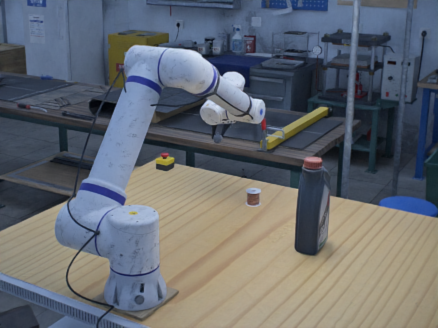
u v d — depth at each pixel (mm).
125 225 2023
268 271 2346
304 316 2067
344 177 3277
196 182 3201
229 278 2299
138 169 3384
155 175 3297
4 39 8461
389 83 5427
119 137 2235
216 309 2107
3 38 8922
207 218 2790
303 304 2134
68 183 4714
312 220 2416
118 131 2243
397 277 2301
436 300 2155
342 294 2193
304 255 2463
